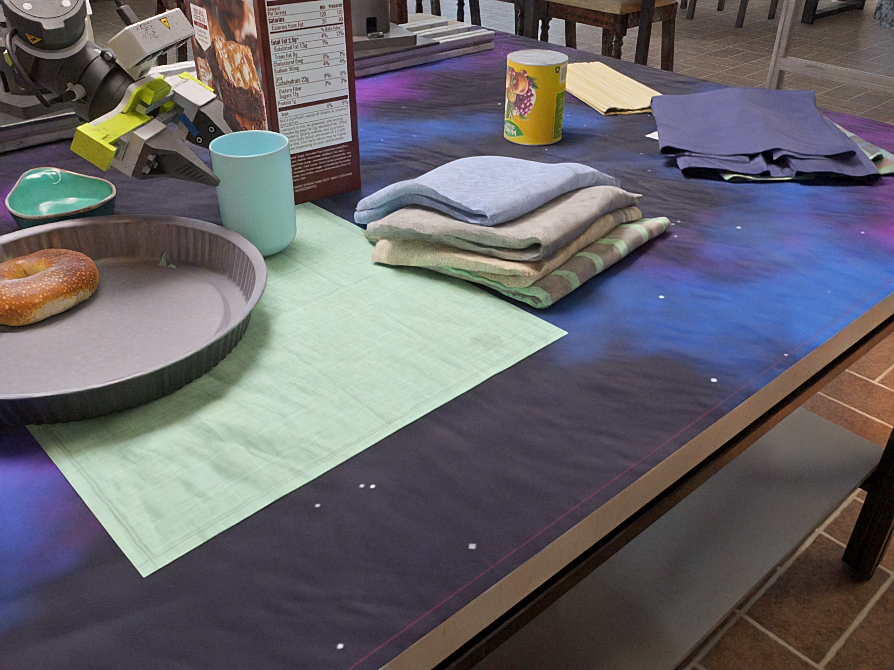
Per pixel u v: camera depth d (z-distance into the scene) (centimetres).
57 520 47.2
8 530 46.5
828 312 68.0
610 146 102.6
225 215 72.8
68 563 44.5
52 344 61.8
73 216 76.7
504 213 69.1
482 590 43.1
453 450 52.7
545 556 46.2
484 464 51.6
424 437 53.8
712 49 453.7
